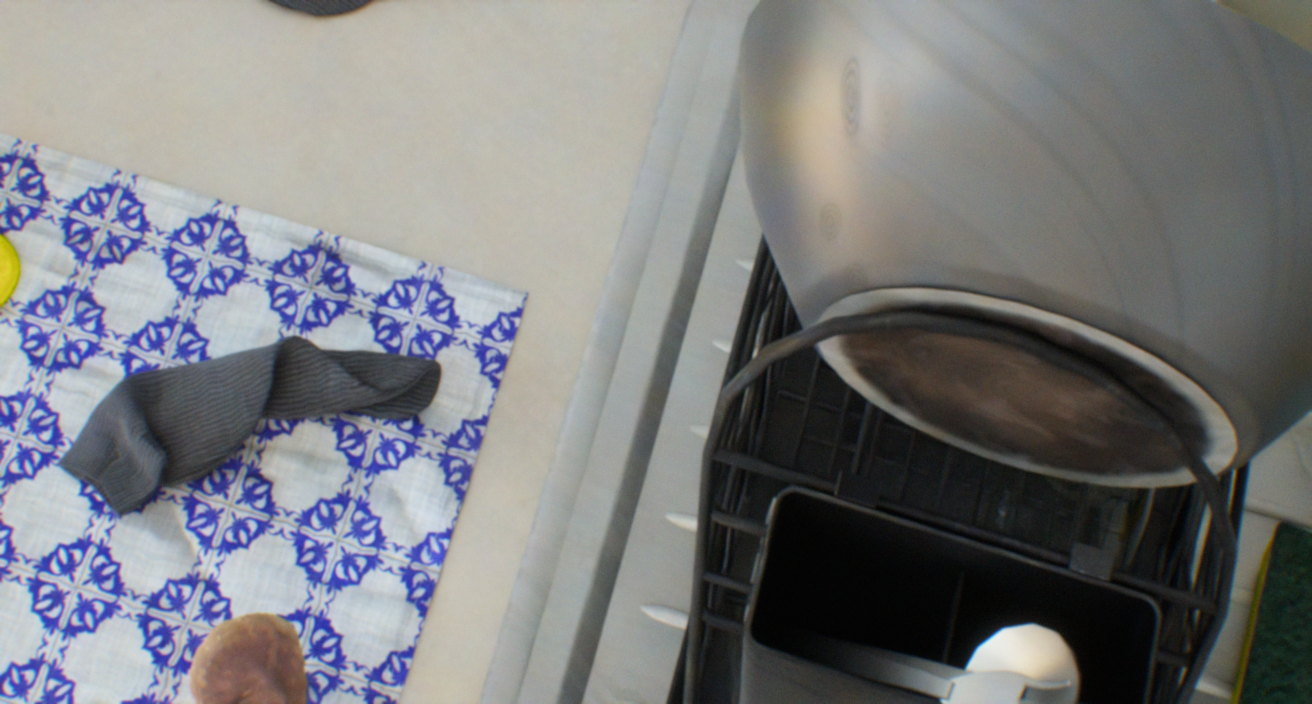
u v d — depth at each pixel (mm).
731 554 1132
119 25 1323
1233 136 767
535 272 1257
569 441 1208
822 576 952
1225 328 792
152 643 1156
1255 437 838
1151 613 894
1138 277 780
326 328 1238
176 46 1318
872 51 798
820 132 819
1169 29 764
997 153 778
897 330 822
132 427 1181
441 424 1214
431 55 1319
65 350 1228
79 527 1183
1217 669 1168
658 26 1332
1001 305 797
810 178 830
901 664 899
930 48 784
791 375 1232
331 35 1324
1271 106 769
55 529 1182
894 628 966
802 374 1232
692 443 1218
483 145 1293
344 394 1199
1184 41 764
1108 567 897
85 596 1166
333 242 1261
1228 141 767
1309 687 1128
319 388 1204
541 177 1284
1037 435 894
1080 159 770
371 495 1195
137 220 1265
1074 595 905
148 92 1303
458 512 1192
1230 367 801
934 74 783
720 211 1282
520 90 1310
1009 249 784
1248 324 793
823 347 885
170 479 1186
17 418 1210
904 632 966
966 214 787
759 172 865
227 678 1107
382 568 1177
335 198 1275
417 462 1204
